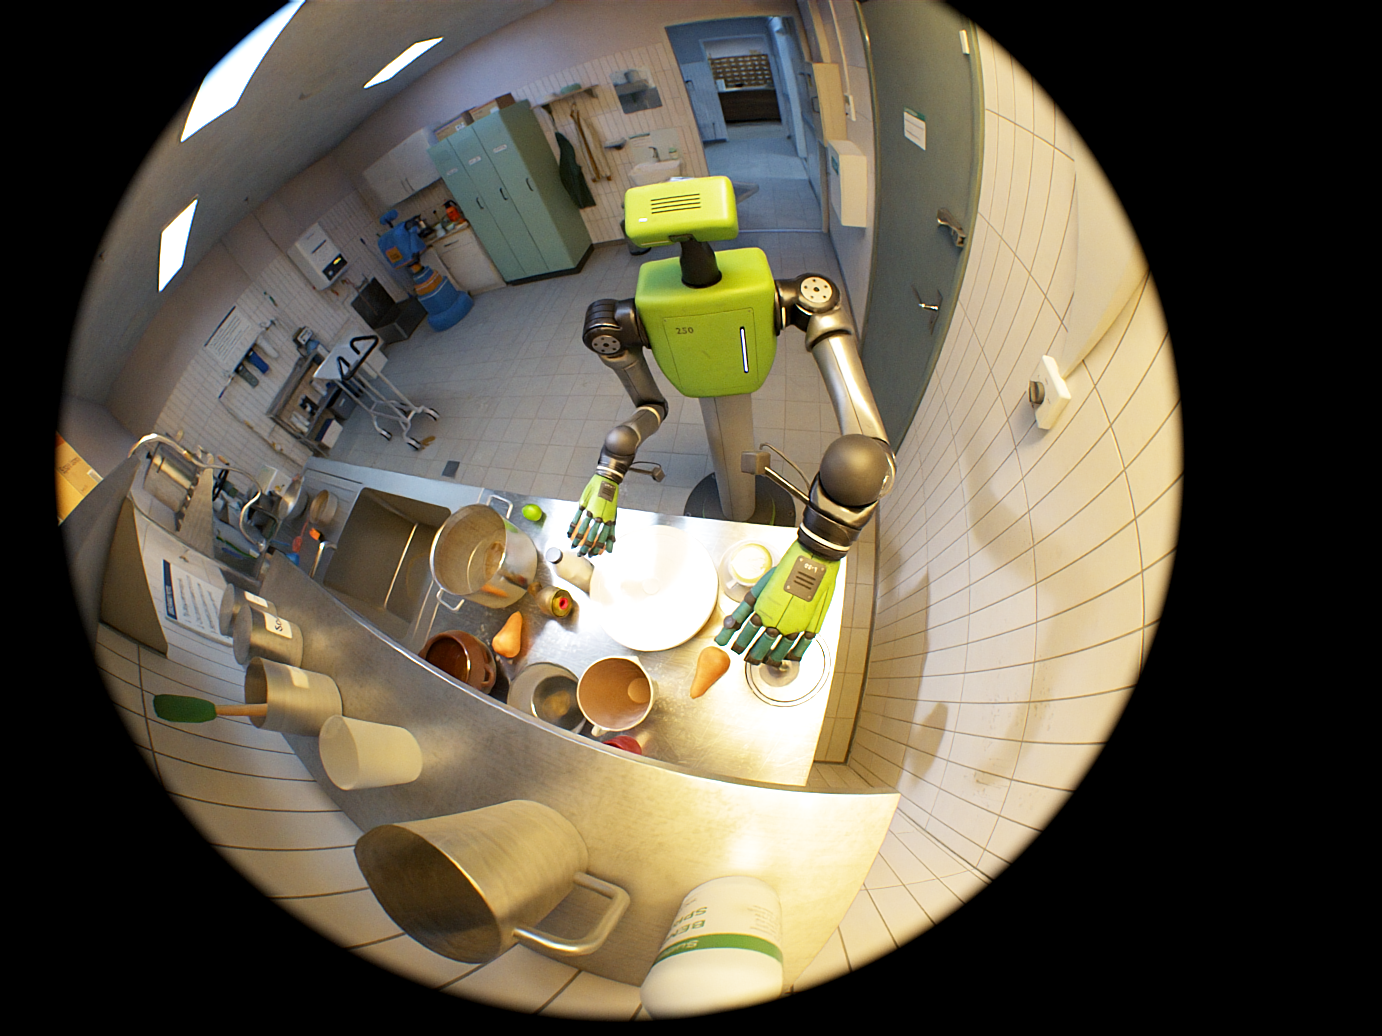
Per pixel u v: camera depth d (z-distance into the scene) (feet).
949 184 1.780
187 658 0.894
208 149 1.673
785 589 1.130
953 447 2.525
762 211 10.735
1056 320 0.956
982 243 1.583
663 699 2.343
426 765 0.856
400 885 0.355
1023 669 0.993
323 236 9.280
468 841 0.427
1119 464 0.548
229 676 1.121
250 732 0.840
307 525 4.786
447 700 0.972
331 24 1.283
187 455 2.074
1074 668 0.579
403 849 0.458
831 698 3.969
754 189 5.524
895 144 2.594
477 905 0.416
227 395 7.875
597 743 0.844
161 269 3.057
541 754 0.820
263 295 8.460
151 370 4.864
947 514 2.548
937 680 1.992
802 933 0.300
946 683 1.831
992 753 0.912
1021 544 1.350
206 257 5.828
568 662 2.687
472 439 8.795
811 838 0.502
